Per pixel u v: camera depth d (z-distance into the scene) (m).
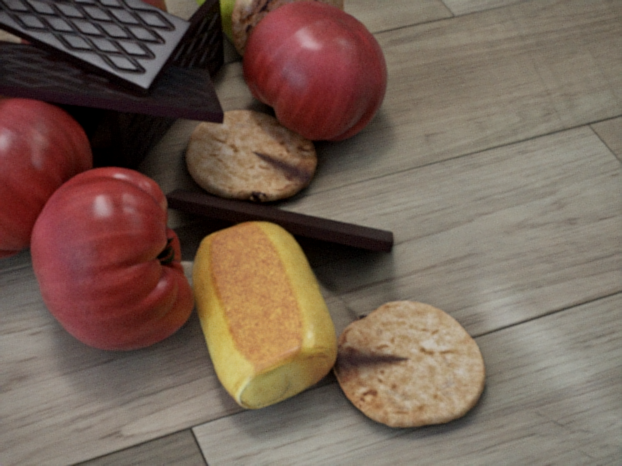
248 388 0.705
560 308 0.825
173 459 0.711
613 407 0.772
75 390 0.737
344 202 0.875
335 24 0.866
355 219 0.864
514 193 0.900
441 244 0.856
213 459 0.714
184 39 0.822
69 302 0.695
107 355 0.758
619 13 1.075
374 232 0.824
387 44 1.010
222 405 0.741
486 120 0.955
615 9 1.079
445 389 0.749
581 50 1.032
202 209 0.794
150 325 0.710
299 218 0.820
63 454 0.706
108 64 0.804
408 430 0.743
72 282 0.688
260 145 0.889
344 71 0.851
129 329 0.704
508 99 0.976
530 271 0.846
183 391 0.745
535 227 0.877
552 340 0.805
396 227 0.863
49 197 0.745
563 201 0.900
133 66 0.804
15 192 0.732
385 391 0.744
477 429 0.749
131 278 0.689
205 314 0.745
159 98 0.809
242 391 0.706
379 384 0.747
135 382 0.746
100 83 0.799
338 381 0.764
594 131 0.961
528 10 1.065
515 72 1.002
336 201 0.874
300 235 0.847
